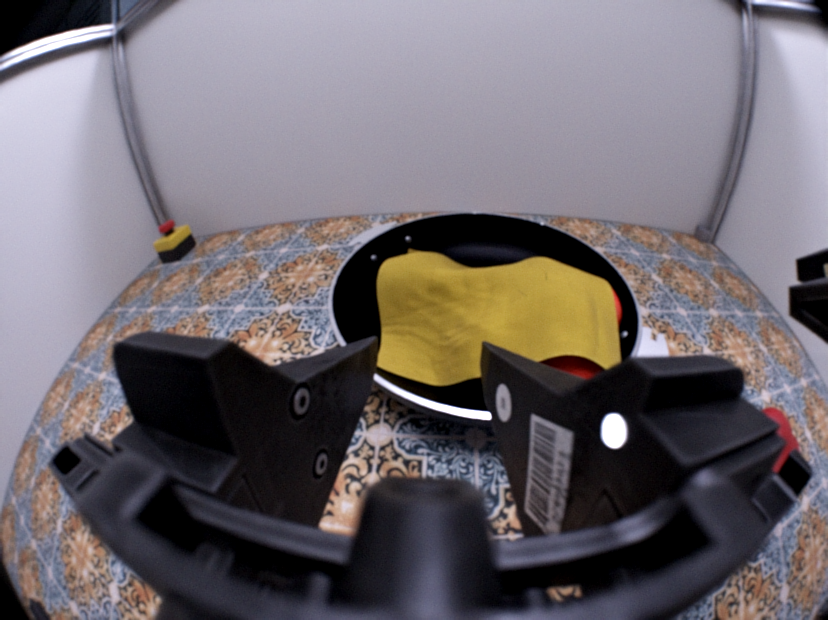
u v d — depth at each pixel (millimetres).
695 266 359
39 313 196
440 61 323
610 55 269
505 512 157
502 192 465
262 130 396
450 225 355
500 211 490
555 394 54
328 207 504
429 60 323
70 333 272
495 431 86
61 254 240
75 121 182
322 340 280
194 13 207
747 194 302
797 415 134
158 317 328
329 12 262
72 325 277
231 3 216
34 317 184
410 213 503
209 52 275
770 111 166
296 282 361
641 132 346
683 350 237
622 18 215
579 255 296
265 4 234
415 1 254
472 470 181
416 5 259
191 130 376
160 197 464
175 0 168
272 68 320
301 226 501
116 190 350
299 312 315
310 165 447
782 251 238
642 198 428
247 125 386
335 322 211
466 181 458
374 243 312
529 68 315
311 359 72
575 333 158
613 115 339
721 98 241
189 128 372
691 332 254
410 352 248
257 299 339
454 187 467
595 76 301
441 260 286
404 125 398
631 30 226
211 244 499
